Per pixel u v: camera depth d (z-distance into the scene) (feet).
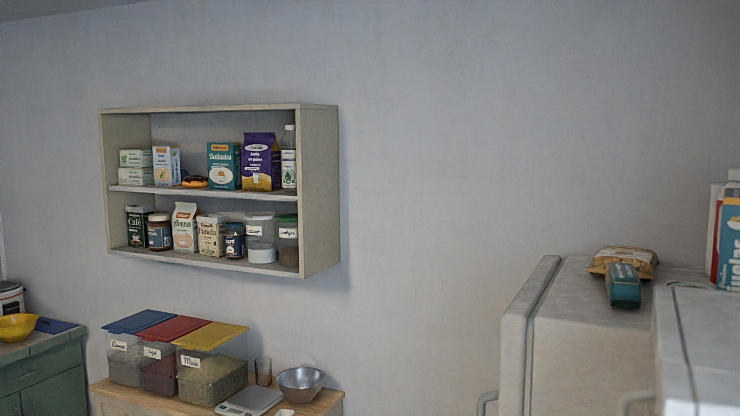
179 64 7.426
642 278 4.285
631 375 3.413
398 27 6.108
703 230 5.141
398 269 6.485
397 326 6.586
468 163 5.983
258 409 6.417
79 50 8.172
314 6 6.494
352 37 6.347
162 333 6.896
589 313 3.672
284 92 6.810
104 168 7.096
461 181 6.041
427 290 6.369
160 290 8.107
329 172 6.421
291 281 7.127
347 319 6.857
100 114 7.003
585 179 5.516
